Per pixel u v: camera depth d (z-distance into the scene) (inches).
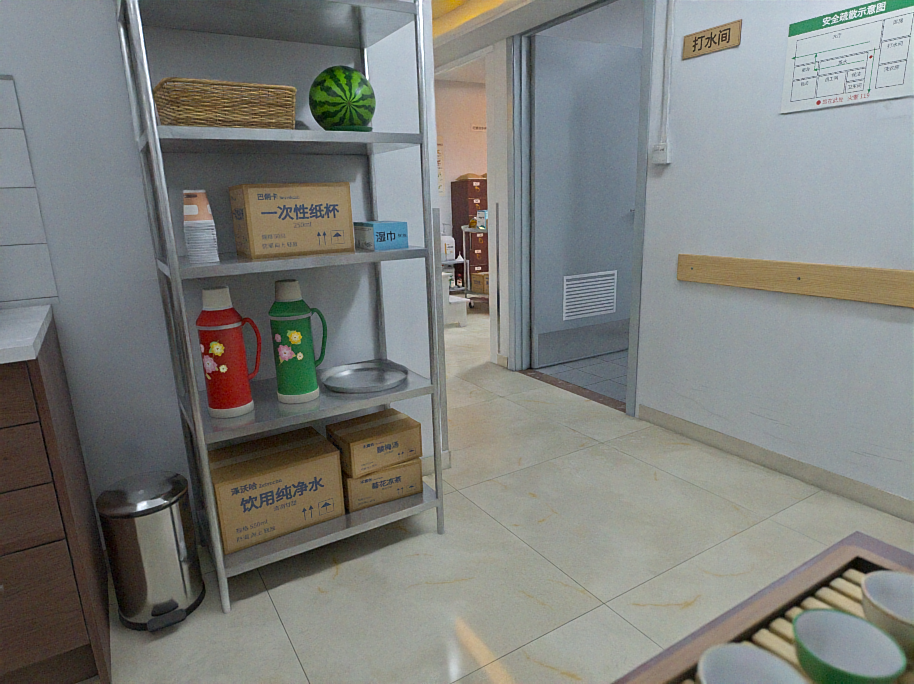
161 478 63.92
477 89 279.59
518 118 136.66
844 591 18.44
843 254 80.30
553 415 120.54
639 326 113.52
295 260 61.30
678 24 96.21
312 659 58.18
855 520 79.13
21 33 58.93
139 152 65.23
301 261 61.66
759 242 90.26
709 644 16.01
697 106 95.61
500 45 136.24
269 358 78.84
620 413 120.40
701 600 64.69
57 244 63.99
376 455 74.70
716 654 14.23
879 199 75.60
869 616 15.93
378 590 68.16
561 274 150.57
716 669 14.26
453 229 286.44
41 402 47.47
